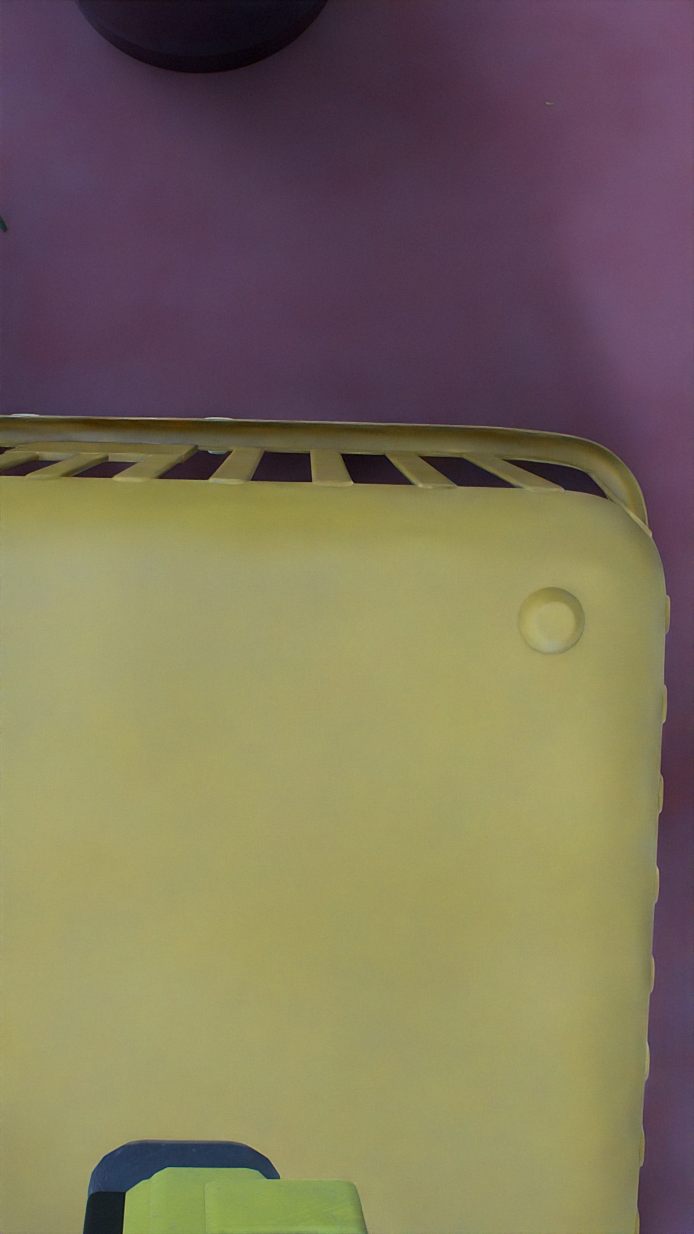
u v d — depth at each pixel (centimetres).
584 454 23.0
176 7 20.1
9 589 15.2
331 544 15.4
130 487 15.9
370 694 15.4
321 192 23.3
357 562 15.4
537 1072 15.6
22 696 15.3
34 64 23.1
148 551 15.3
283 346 23.4
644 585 15.8
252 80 23.2
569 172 23.4
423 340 23.5
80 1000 15.4
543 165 23.4
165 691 15.3
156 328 23.4
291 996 15.5
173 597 15.3
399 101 23.3
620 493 23.0
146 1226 9.3
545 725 15.5
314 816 15.4
